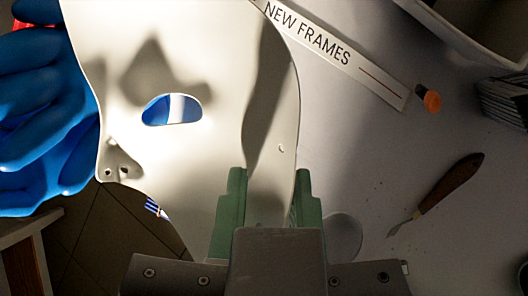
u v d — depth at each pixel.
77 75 0.287
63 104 0.282
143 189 0.251
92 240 1.653
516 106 0.219
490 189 0.271
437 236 0.295
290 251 0.098
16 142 0.243
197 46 0.222
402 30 0.328
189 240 0.229
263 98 0.189
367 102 0.351
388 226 0.328
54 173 0.337
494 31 0.223
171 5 0.223
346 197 0.361
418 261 0.305
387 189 0.333
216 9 0.203
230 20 0.197
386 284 0.094
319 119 0.382
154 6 0.227
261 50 0.184
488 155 0.272
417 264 0.305
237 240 0.107
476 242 0.277
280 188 0.183
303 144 0.392
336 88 0.371
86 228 1.669
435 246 0.296
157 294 0.115
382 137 0.340
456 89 0.290
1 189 0.295
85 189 1.661
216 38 0.209
